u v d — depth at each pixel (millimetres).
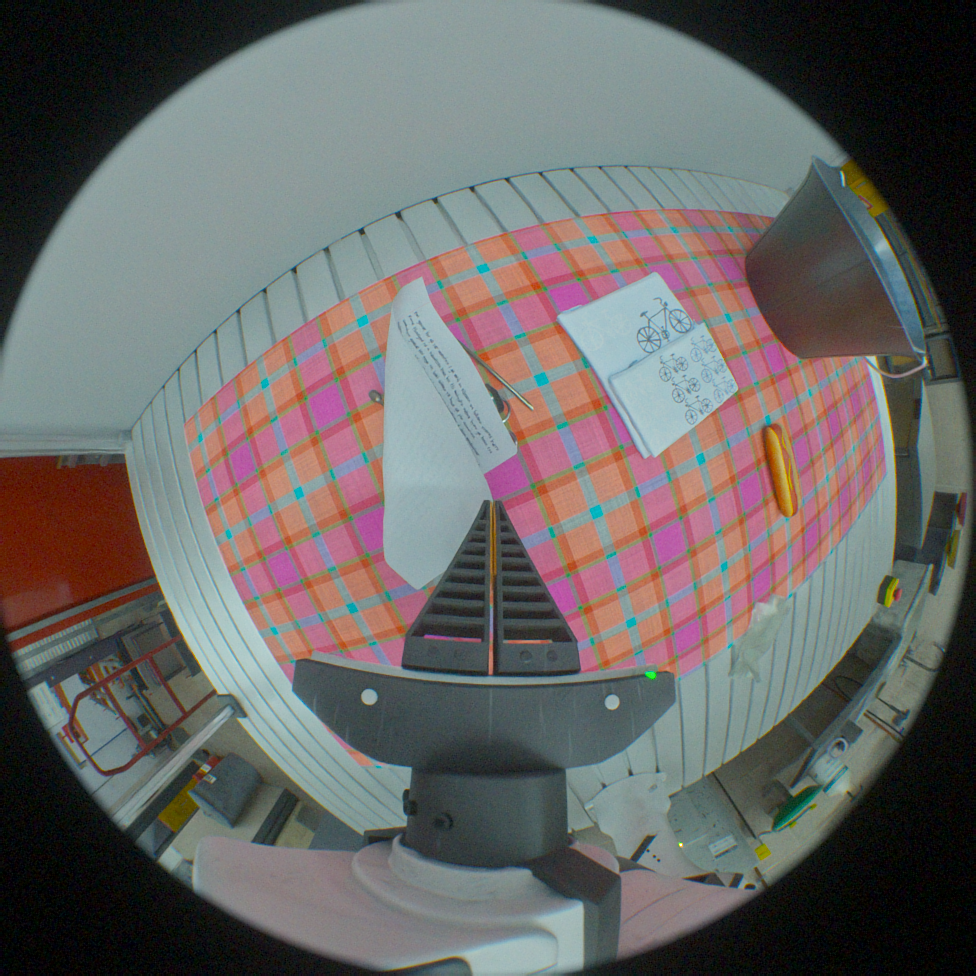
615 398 300
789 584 314
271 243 247
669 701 80
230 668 366
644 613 326
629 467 314
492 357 312
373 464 325
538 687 88
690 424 289
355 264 309
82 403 187
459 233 306
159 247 133
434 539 289
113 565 537
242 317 319
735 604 320
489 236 300
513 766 66
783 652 324
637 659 331
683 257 287
